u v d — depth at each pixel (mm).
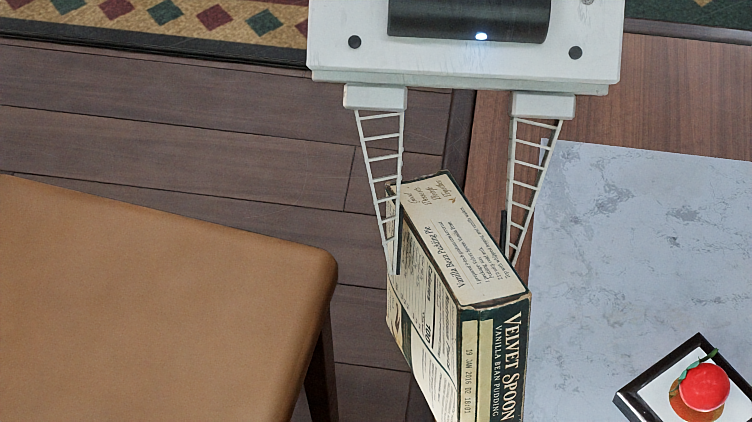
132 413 1045
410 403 755
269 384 1059
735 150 862
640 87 896
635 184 846
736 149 863
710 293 796
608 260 811
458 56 496
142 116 1823
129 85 1857
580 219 830
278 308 1102
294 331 1090
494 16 482
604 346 775
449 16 482
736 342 775
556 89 511
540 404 753
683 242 818
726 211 832
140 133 1805
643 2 1936
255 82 1858
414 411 751
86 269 1128
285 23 1919
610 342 776
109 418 1043
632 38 923
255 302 1106
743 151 862
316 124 1811
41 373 1068
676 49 916
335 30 494
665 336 778
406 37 495
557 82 511
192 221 1160
